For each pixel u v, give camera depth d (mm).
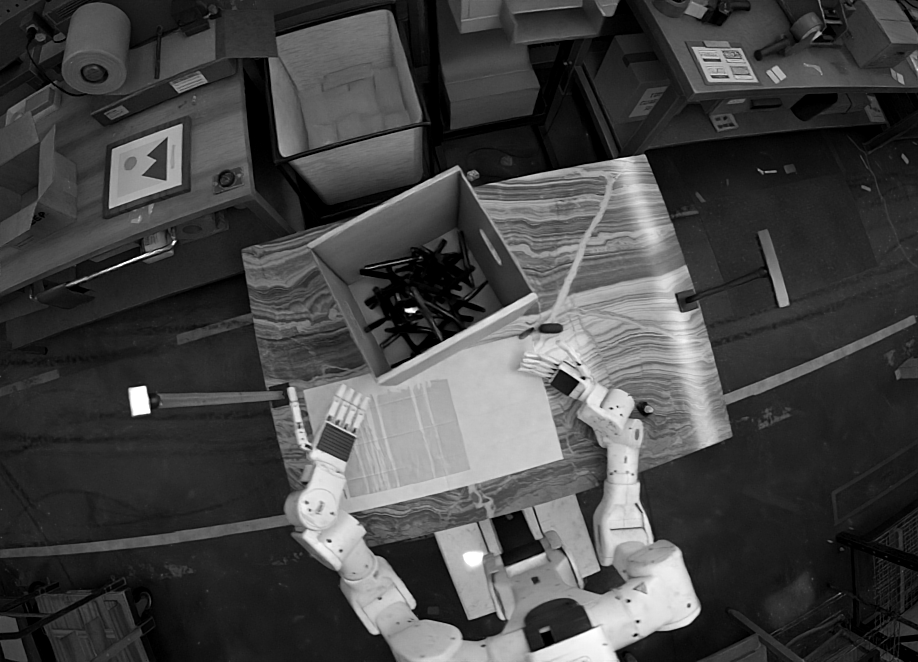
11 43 889
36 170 999
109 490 1769
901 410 1807
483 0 873
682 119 1750
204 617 1695
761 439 1801
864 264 1909
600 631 532
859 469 1771
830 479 1768
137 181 1042
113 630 1347
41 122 1095
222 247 1671
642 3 1107
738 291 1886
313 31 1287
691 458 1794
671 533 1751
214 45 1020
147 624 1516
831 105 1582
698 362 1135
